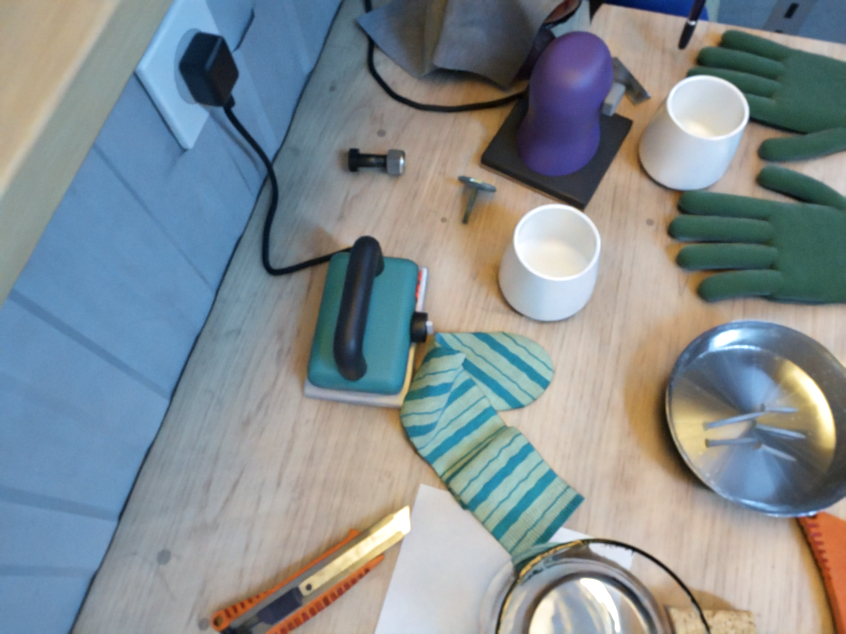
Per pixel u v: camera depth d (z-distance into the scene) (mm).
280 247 606
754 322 521
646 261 589
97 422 459
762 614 477
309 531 509
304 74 678
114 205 418
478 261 594
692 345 516
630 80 663
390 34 700
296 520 513
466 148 642
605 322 568
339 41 701
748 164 625
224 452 535
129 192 430
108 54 160
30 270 368
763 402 517
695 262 568
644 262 589
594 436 530
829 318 563
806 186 590
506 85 651
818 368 520
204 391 555
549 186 604
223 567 501
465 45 616
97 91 160
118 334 465
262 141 618
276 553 504
